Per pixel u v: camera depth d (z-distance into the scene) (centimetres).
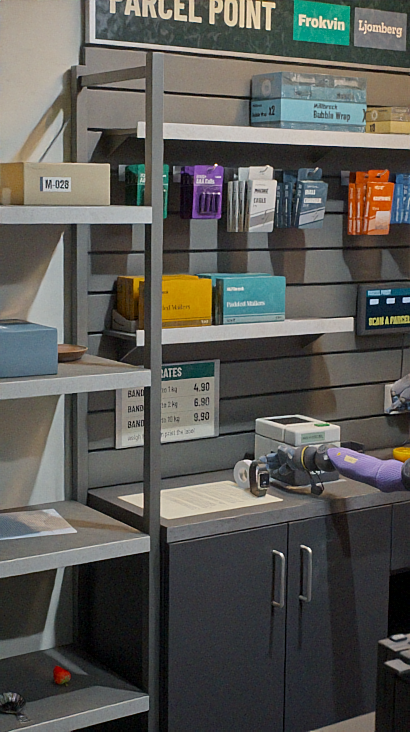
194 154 310.0
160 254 265.0
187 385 316.8
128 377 263.6
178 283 293.7
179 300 294.4
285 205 317.3
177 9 301.2
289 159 327.4
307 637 299.2
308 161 331.1
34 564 256.1
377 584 310.6
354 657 309.2
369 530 306.7
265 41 317.4
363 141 319.3
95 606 303.6
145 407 270.2
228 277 306.7
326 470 295.8
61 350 288.7
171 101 304.2
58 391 254.3
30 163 249.7
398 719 158.1
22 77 283.2
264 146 322.2
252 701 291.7
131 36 294.9
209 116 311.2
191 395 317.9
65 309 297.0
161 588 275.9
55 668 283.2
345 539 302.4
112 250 299.9
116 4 291.5
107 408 304.7
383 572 311.3
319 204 314.8
